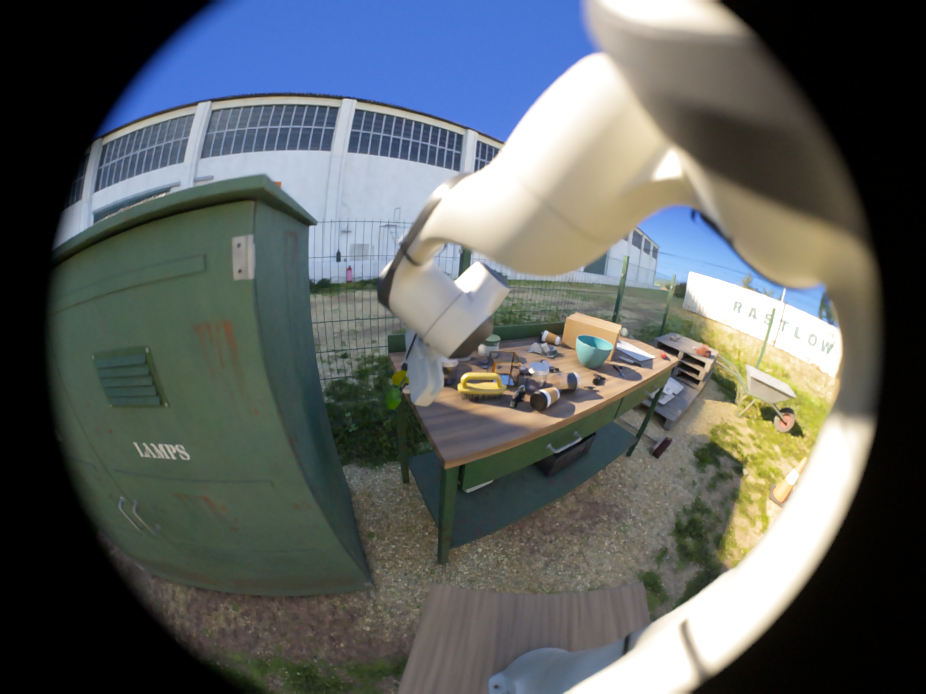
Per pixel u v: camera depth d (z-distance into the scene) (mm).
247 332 280
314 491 441
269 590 447
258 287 290
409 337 576
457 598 293
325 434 856
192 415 252
